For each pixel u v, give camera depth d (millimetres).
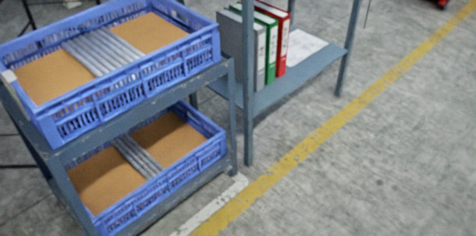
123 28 1341
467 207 1553
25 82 1111
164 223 1521
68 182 1020
